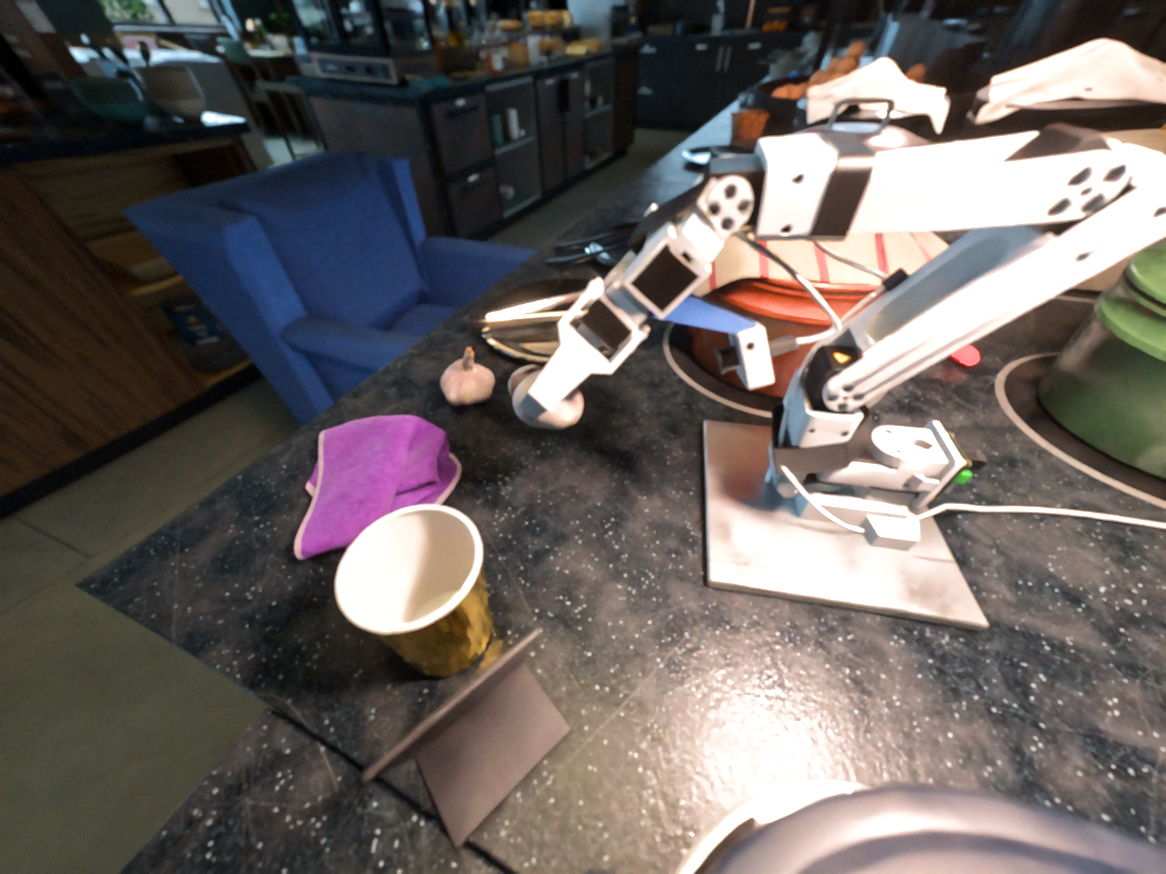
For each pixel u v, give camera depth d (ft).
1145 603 1.044
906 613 0.992
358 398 1.618
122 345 5.140
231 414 6.168
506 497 1.278
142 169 6.015
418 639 0.743
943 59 4.263
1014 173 0.599
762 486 1.250
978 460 0.987
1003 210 0.626
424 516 0.882
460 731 0.858
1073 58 2.834
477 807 0.778
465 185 9.222
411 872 0.733
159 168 6.146
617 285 0.795
